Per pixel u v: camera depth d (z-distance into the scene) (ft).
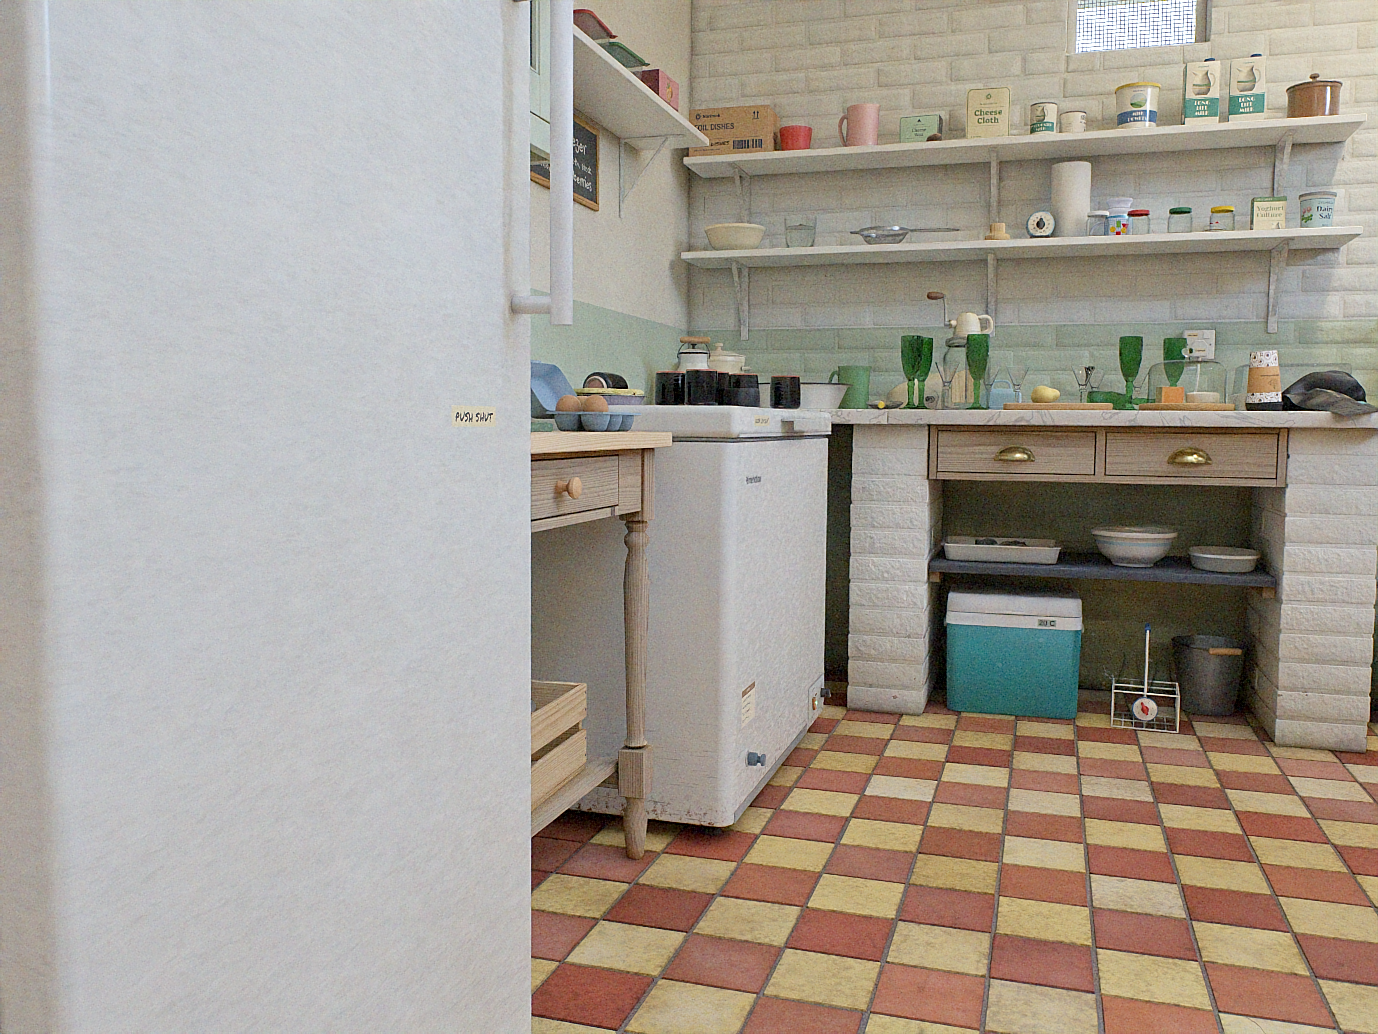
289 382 2.592
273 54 2.506
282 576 2.589
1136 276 11.242
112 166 2.088
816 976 5.512
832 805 8.000
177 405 2.261
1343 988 5.445
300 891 2.688
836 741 9.611
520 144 3.672
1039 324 11.549
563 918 6.132
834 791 8.319
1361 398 9.739
